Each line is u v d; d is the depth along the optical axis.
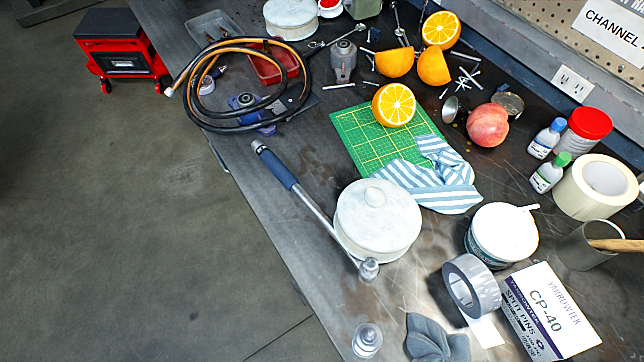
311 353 1.407
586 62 0.755
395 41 1.004
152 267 1.614
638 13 0.630
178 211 1.762
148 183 1.855
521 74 0.888
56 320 1.504
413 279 0.649
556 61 0.771
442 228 0.700
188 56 0.999
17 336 1.475
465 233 0.693
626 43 0.668
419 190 0.721
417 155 0.792
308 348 1.417
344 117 0.857
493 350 0.584
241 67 0.967
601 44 0.706
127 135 2.033
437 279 0.648
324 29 1.043
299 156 0.804
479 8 0.871
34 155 1.978
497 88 0.855
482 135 0.753
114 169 1.910
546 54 0.782
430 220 0.710
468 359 0.557
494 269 0.648
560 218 0.703
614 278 0.638
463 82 0.910
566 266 0.653
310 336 1.440
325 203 0.738
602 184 0.713
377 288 0.643
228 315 1.493
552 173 0.683
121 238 1.695
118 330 1.475
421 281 0.647
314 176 0.774
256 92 0.915
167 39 1.042
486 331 0.599
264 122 0.817
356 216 0.620
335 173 0.776
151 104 2.156
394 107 0.786
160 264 1.621
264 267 1.598
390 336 0.600
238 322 1.477
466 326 0.604
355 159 0.791
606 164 0.682
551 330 0.514
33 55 2.442
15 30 2.601
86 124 2.088
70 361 1.419
